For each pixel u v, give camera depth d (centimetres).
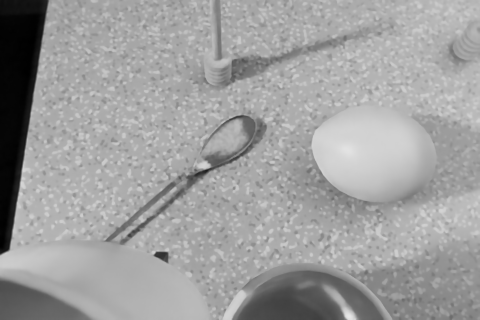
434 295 29.9
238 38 37.4
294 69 36.3
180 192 32.4
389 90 35.6
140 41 37.2
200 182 32.7
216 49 32.2
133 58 36.6
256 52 36.9
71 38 37.3
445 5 38.8
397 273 30.4
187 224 31.5
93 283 10.1
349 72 36.2
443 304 29.7
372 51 37.0
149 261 12.1
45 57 36.6
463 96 35.5
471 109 35.1
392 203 32.2
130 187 32.5
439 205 32.2
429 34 37.7
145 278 11.1
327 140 28.8
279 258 30.7
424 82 35.9
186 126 34.4
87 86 35.6
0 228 122.3
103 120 34.5
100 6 38.5
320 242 31.1
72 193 32.3
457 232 31.5
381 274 30.4
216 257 30.7
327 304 26.8
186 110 34.9
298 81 35.9
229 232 31.4
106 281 10.3
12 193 125.9
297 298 29.2
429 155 27.9
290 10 38.5
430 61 36.7
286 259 30.7
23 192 32.3
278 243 31.1
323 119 34.7
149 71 36.1
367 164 27.3
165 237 31.2
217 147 33.6
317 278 22.5
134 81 35.8
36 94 35.3
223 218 31.7
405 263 30.6
